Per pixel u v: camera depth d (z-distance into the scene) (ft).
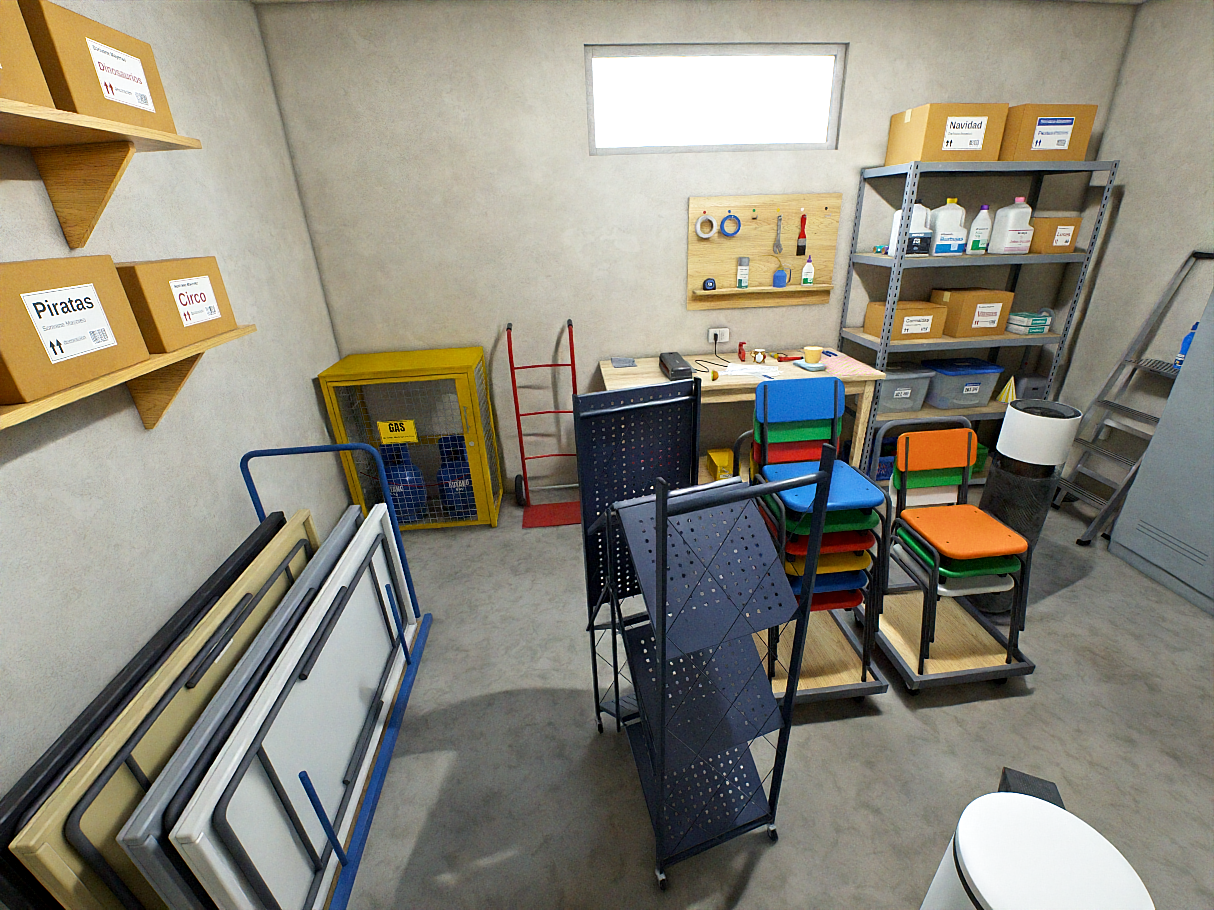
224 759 3.395
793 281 10.391
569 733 6.221
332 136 8.691
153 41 5.724
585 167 9.260
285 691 4.092
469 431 9.609
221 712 3.753
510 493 11.797
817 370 9.516
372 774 5.318
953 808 5.227
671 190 9.549
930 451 6.562
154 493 5.409
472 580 8.975
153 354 4.419
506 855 5.015
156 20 5.779
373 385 10.523
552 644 7.552
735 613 3.822
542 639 7.649
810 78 9.195
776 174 9.597
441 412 10.896
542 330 10.391
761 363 10.086
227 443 6.658
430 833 5.221
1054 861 3.035
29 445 4.134
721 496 3.159
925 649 6.155
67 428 4.479
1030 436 6.531
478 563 9.418
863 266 10.455
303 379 8.734
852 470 5.962
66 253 4.562
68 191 4.410
